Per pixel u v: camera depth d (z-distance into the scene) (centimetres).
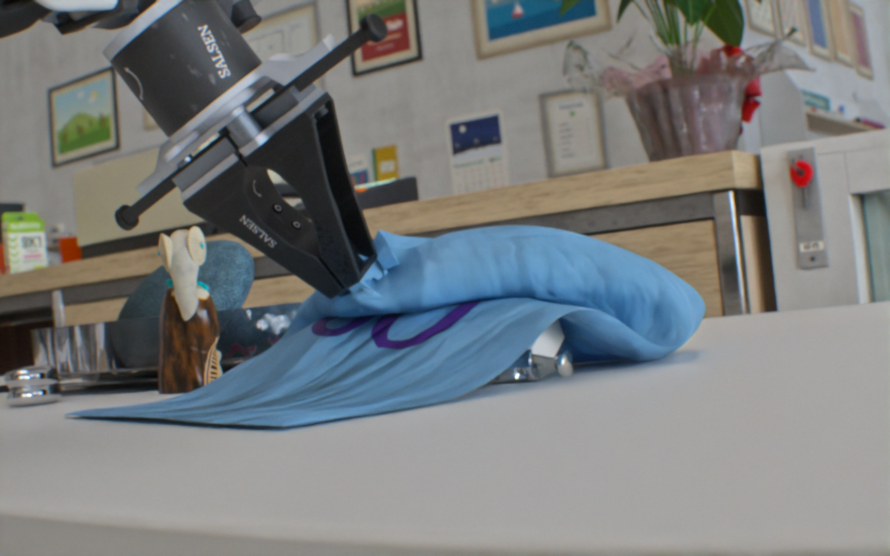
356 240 56.5
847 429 26.7
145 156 208.7
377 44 555.4
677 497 21.2
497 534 19.8
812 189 126.1
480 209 144.7
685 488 22.0
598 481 24.1
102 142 677.5
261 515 24.0
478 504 22.9
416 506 23.4
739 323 88.4
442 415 42.1
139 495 28.3
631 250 134.7
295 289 164.7
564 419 36.5
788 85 462.2
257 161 53.3
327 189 52.9
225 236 170.4
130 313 82.4
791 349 54.8
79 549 25.9
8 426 55.7
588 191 136.0
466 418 40.2
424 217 149.6
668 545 17.7
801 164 125.7
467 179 529.3
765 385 39.5
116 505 26.8
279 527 22.4
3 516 27.7
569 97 497.4
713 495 20.9
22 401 71.2
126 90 664.6
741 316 101.4
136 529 24.6
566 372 52.2
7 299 207.0
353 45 50.1
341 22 568.9
